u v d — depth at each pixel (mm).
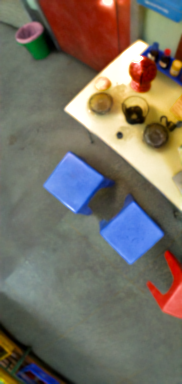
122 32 895
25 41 1383
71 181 1150
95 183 1125
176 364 1376
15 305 1680
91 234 1580
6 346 1468
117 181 1560
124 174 1553
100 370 1507
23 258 1676
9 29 1845
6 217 1717
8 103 1766
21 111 1734
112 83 865
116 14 770
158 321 1447
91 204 1589
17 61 1781
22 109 1733
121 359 1479
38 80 1720
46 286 1630
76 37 1268
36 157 1685
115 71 865
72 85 1657
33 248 1661
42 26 1370
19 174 1708
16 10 1376
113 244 1095
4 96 1781
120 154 849
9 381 1130
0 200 1734
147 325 1462
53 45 1716
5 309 1700
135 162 836
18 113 1739
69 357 1568
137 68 677
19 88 1753
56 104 1675
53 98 1683
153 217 1502
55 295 1614
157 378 1396
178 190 800
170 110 814
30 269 1661
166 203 1488
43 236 1649
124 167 1555
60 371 1577
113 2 692
